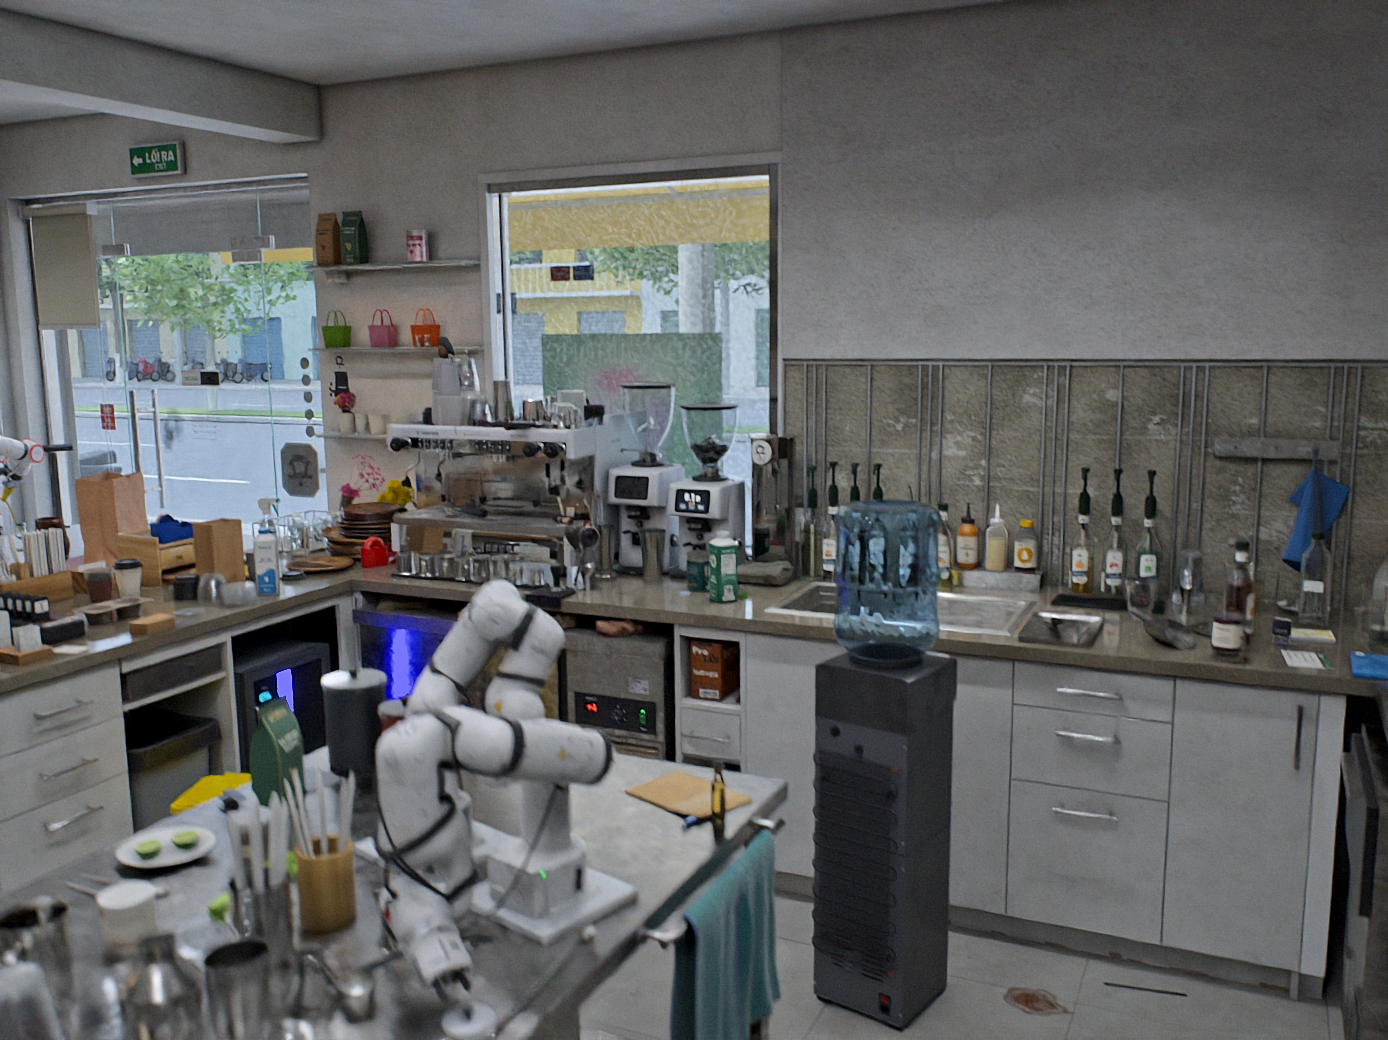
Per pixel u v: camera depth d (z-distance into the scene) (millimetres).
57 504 5839
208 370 5748
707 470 4284
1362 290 3578
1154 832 3281
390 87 4959
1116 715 3278
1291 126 3595
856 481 4107
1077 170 3867
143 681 3577
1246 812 3172
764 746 3750
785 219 4306
